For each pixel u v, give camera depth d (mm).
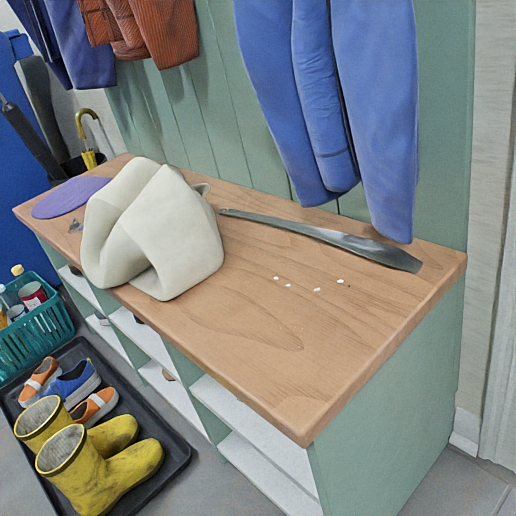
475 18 472
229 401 767
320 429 478
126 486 923
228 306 646
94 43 763
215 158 990
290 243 744
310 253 709
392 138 474
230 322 617
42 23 1003
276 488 816
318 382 503
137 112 1148
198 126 972
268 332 586
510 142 522
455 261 619
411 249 662
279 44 548
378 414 594
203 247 703
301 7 500
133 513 886
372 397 564
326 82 542
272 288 658
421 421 726
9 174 1418
